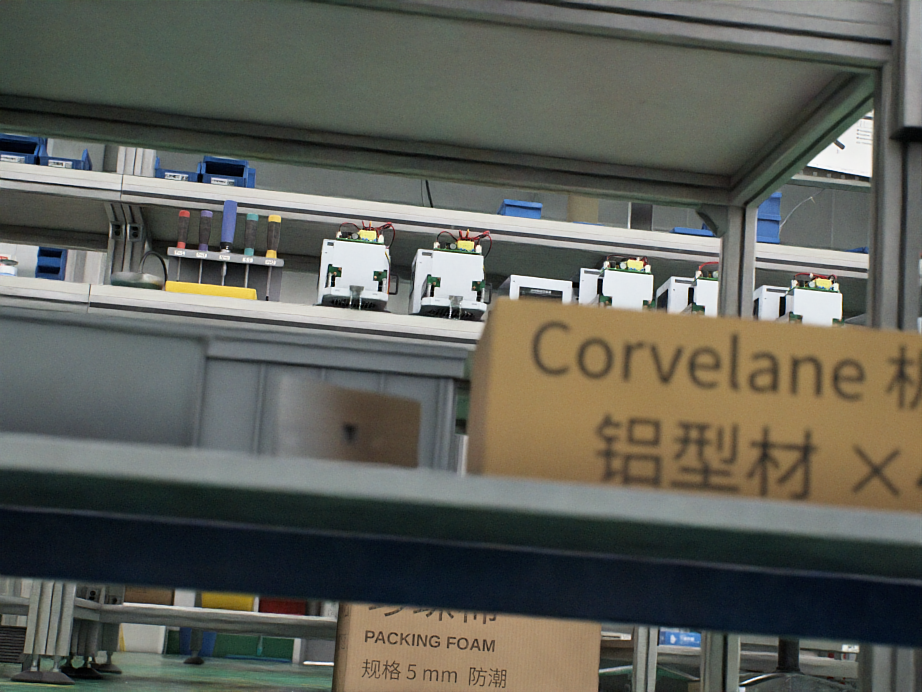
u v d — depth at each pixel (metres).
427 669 3.328
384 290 3.410
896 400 1.018
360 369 1.639
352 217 3.821
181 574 1.196
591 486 0.938
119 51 1.930
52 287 3.323
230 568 1.201
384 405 1.084
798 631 1.249
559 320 1.014
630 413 1.006
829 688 3.755
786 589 1.254
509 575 1.227
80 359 0.968
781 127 2.021
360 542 1.217
